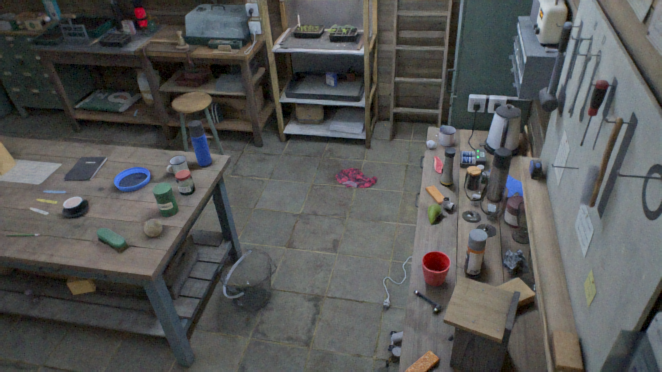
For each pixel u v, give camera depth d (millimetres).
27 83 4601
